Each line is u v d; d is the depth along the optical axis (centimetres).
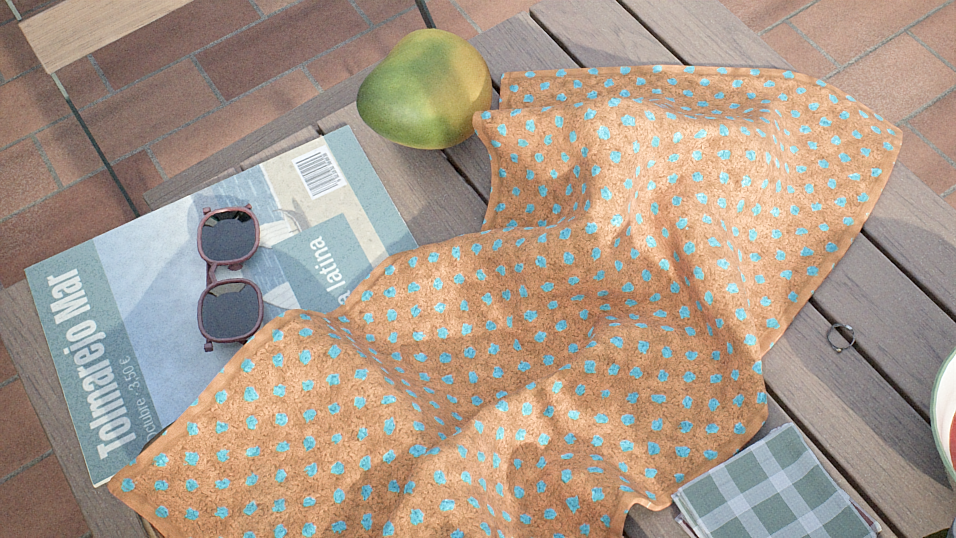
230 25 221.4
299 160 107.3
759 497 85.0
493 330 95.6
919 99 202.3
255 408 86.6
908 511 85.6
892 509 85.7
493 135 100.1
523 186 100.5
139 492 82.1
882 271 97.7
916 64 207.0
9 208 198.3
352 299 97.7
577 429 90.2
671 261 96.7
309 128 110.0
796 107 108.0
